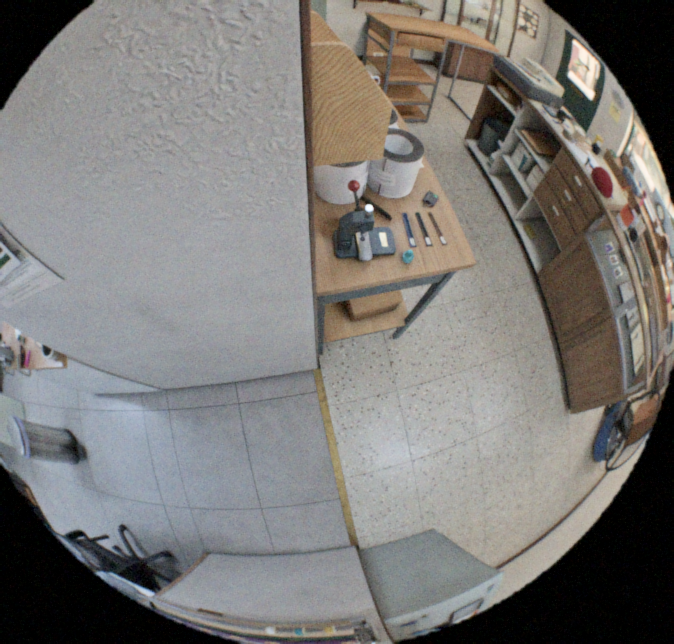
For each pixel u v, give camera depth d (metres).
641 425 0.836
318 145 0.395
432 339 1.650
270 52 0.190
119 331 0.648
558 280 1.481
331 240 0.848
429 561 0.816
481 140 2.055
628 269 0.823
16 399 1.354
